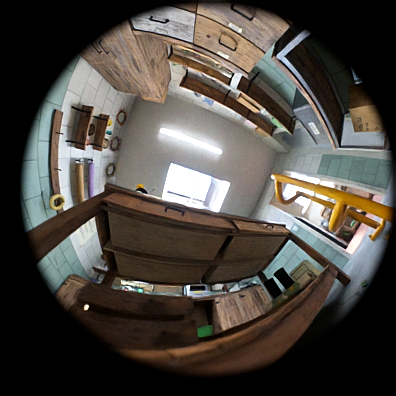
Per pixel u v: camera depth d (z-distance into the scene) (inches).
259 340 4.18
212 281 34.51
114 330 4.40
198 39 11.54
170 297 11.91
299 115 24.17
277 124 47.87
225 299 54.55
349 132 33.96
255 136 91.12
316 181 146.41
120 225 18.35
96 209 13.92
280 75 23.71
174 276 28.04
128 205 17.76
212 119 77.83
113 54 13.36
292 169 81.85
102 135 38.73
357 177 30.52
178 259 26.35
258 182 109.63
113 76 24.18
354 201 11.57
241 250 30.60
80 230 38.32
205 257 27.49
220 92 46.98
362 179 27.60
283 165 93.24
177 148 79.56
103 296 7.23
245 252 31.73
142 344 4.41
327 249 38.80
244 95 35.79
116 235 18.78
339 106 18.13
